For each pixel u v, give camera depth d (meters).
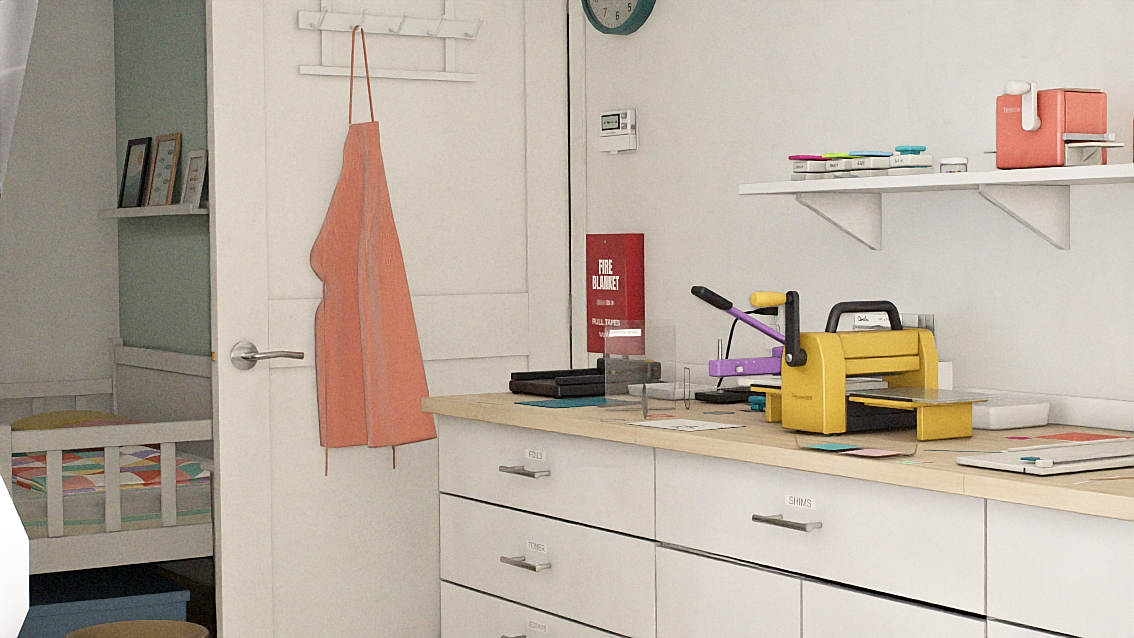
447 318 4.368
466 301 4.395
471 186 4.405
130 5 7.234
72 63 7.325
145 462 5.990
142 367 7.121
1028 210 3.145
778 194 3.873
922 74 3.498
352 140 4.145
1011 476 2.511
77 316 7.364
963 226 3.418
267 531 4.124
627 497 3.323
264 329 4.107
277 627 4.154
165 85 6.932
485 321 4.426
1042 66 3.242
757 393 3.700
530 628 3.625
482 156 4.419
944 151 3.454
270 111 4.111
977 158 3.382
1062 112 2.952
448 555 3.902
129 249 7.327
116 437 5.426
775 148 3.877
